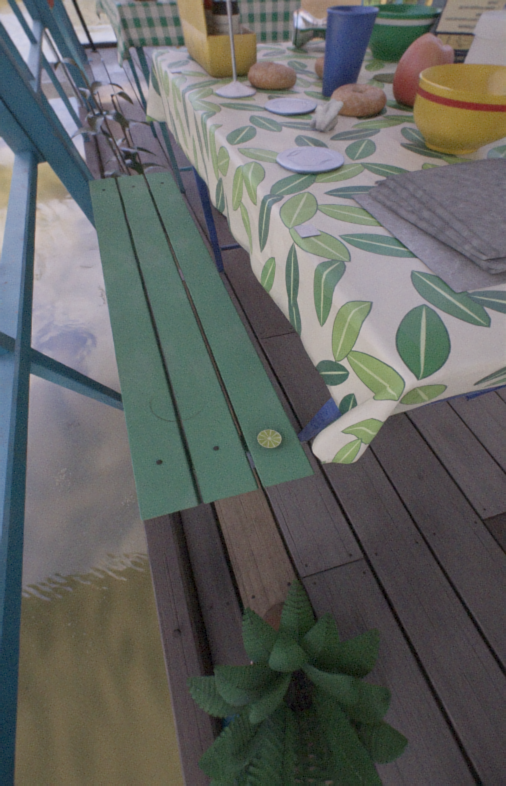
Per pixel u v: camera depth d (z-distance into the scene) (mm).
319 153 343
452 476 827
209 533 747
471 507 794
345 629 648
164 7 991
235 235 459
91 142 1923
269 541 738
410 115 426
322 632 464
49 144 805
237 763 369
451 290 225
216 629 646
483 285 226
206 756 402
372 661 460
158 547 690
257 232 352
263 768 355
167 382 510
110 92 2623
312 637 462
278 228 292
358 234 265
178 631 605
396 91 426
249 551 726
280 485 809
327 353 283
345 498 794
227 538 741
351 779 348
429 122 321
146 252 703
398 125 405
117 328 573
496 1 485
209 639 637
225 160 384
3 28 1012
